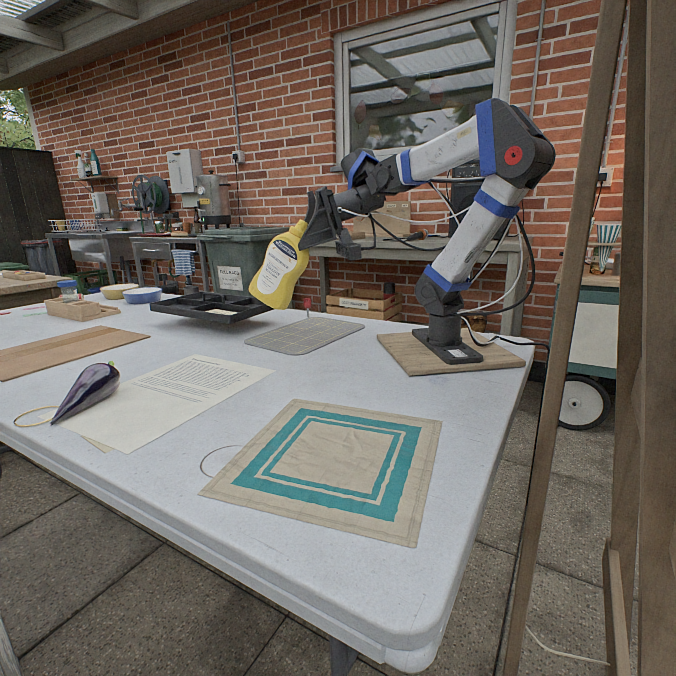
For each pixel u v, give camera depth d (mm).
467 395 617
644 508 353
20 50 3498
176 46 3134
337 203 813
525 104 2088
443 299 750
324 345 859
